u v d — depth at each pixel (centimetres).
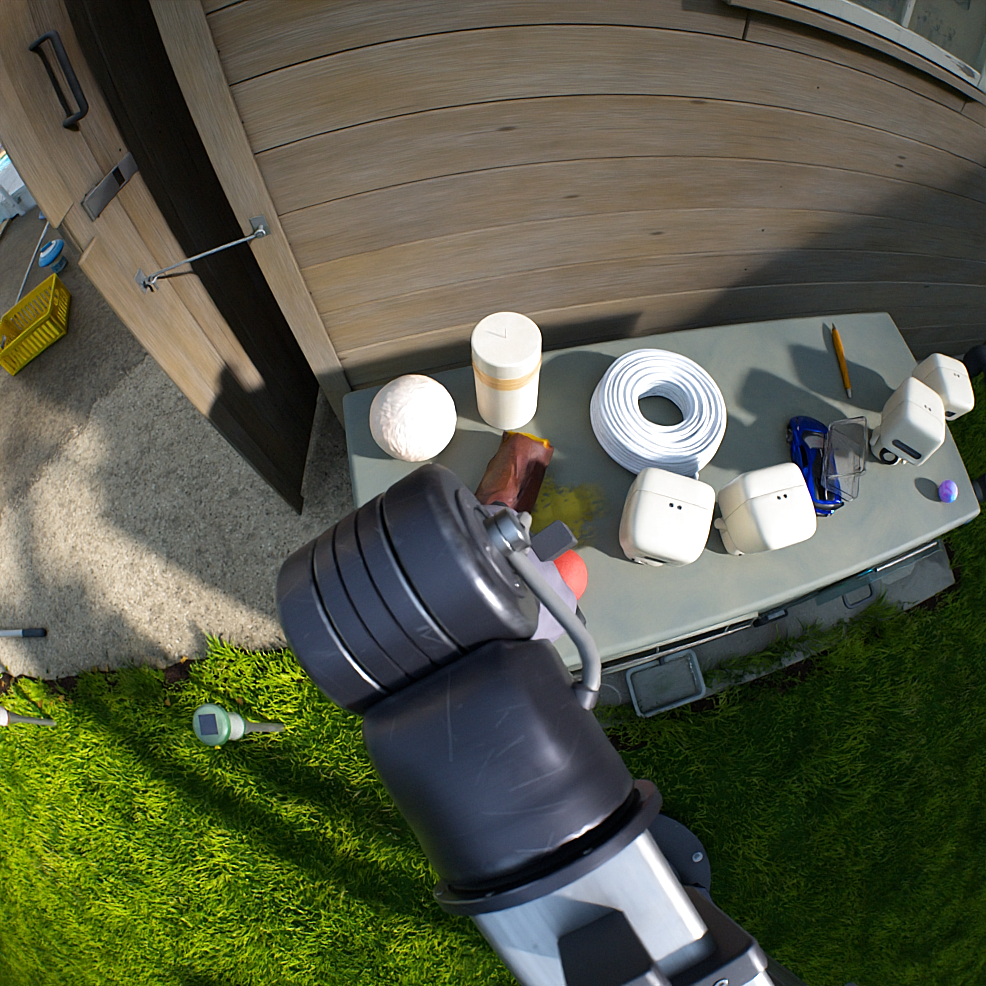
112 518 145.2
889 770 112.0
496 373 59.0
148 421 157.8
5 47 19.3
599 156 71.7
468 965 97.8
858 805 109.3
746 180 78.6
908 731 113.3
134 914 97.0
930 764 110.4
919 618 127.0
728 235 92.2
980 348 83.7
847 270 105.9
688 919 12.1
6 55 20.6
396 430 61.5
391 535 16.2
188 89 43.8
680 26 49.7
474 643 16.3
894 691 118.3
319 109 54.8
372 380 113.9
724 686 124.5
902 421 57.6
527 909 12.5
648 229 88.5
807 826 109.0
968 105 51.6
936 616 127.9
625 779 15.2
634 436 63.7
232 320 99.9
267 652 130.3
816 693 123.2
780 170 76.3
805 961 90.2
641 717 119.4
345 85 52.5
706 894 92.4
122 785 113.8
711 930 13.0
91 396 163.4
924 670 120.2
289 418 134.5
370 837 113.6
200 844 110.0
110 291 58.8
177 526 143.9
